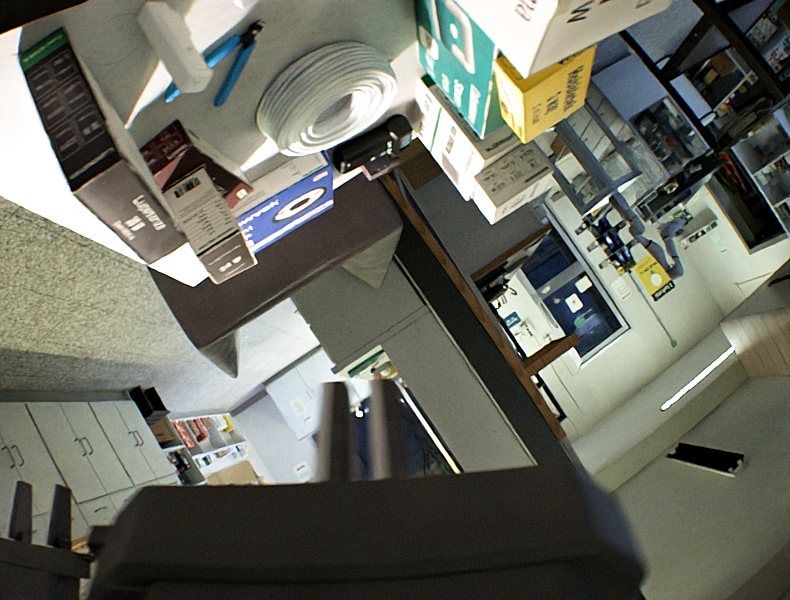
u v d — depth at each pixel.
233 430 7.466
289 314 5.243
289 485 0.119
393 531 0.108
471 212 2.955
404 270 2.502
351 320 2.499
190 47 0.414
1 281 1.895
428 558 0.102
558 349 2.362
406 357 2.472
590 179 4.998
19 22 0.270
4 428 2.440
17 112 0.422
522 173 0.865
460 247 2.940
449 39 0.638
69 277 2.243
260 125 0.692
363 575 0.101
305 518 0.112
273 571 0.101
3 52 0.352
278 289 1.670
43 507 2.386
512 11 0.366
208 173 0.638
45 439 2.744
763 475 3.247
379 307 2.498
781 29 3.779
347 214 1.727
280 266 1.679
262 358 6.225
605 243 5.742
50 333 2.547
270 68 0.622
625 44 3.758
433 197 2.973
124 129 0.495
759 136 5.004
